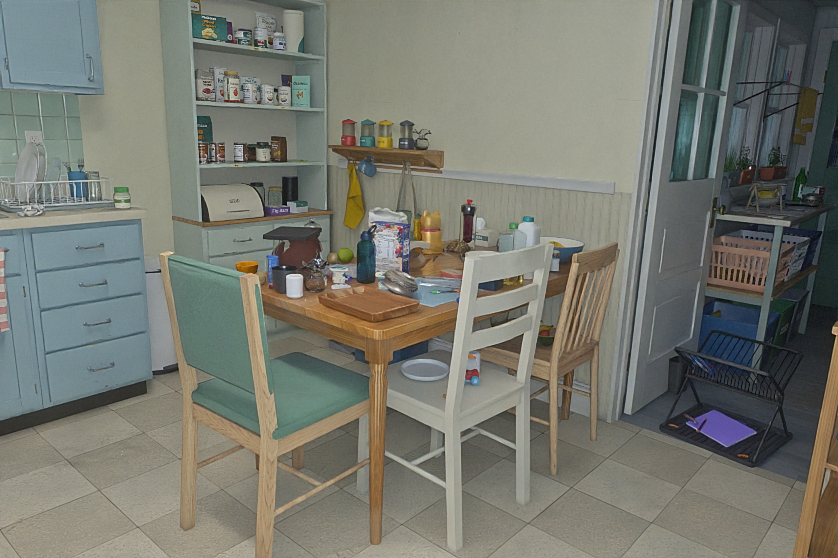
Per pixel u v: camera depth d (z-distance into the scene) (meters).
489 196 3.137
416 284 2.038
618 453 2.610
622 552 1.993
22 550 1.916
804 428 2.898
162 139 3.382
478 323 3.311
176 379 3.210
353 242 3.870
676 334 3.206
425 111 3.327
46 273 2.520
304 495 1.883
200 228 3.300
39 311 2.544
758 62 4.061
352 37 3.602
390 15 3.386
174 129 3.319
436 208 3.381
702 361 2.838
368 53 3.538
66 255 2.563
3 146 2.840
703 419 2.878
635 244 2.720
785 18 4.170
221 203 3.353
